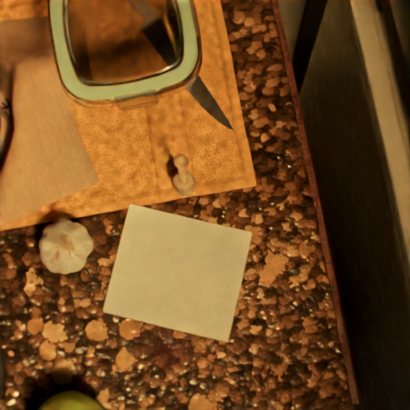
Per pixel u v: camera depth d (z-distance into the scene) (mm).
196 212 800
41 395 766
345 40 904
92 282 787
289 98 823
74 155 793
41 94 763
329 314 779
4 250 794
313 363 770
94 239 796
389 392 982
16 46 796
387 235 866
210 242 793
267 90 824
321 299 782
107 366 772
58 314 782
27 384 769
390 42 841
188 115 815
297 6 1133
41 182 782
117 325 779
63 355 774
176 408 763
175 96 819
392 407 978
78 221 799
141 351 774
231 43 834
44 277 789
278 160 809
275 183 805
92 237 796
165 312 780
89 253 775
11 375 770
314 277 786
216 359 772
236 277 787
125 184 802
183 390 767
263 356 772
